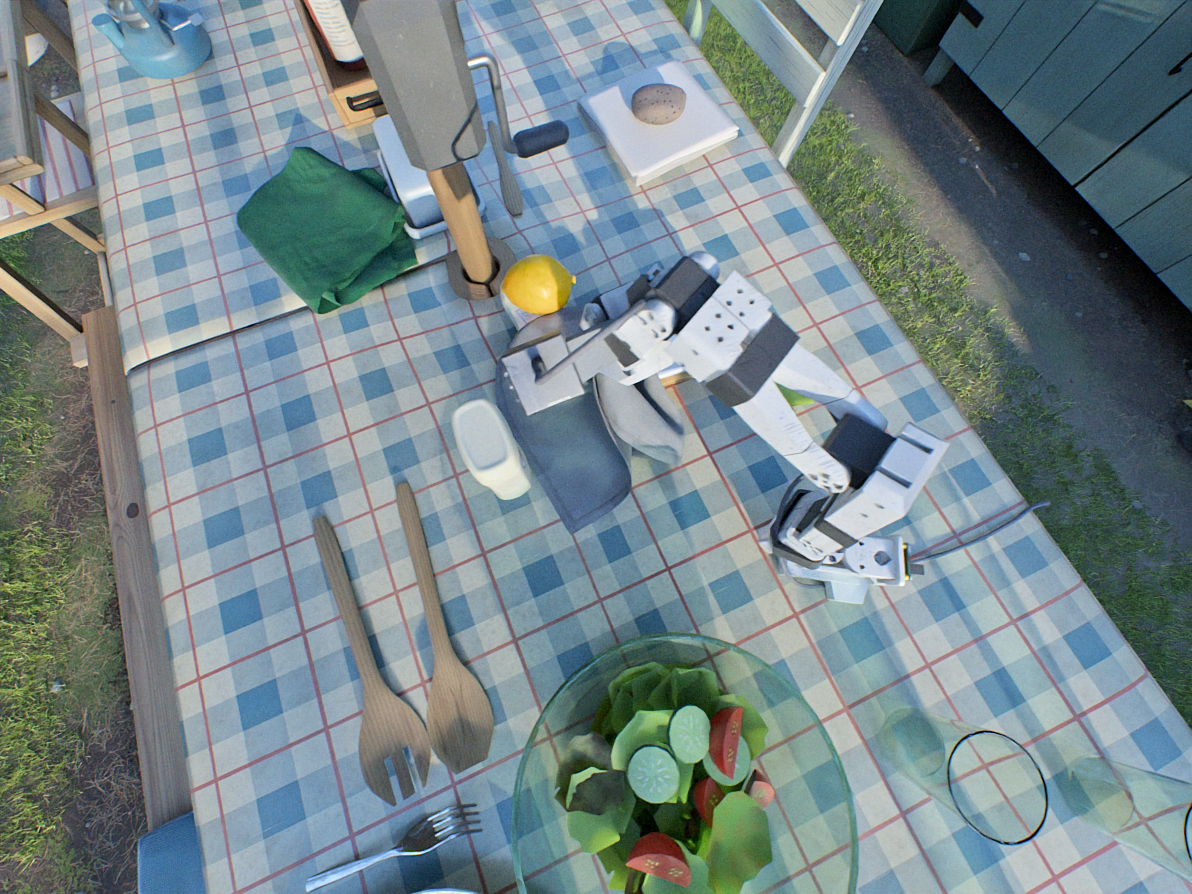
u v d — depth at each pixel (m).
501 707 0.440
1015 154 1.585
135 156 0.638
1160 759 0.421
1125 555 1.192
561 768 0.391
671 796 0.358
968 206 1.522
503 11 0.725
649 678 0.415
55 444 1.301
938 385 0.536
